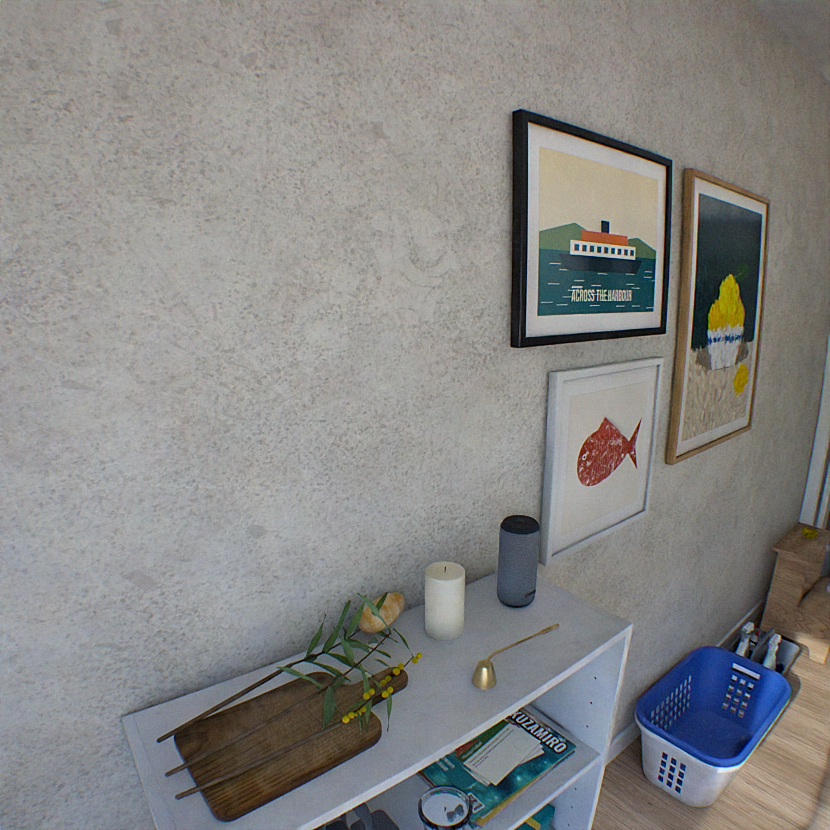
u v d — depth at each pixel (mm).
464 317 983
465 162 920
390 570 988
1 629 607
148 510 707
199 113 647
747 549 2236
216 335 723
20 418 591
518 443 1135
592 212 1110
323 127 754
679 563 1776
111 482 671
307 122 738
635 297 1261
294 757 639
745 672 1856
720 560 2036
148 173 627
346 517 908
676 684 1846
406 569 1011
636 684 1781
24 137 534
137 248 639
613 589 1515
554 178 1023
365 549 944
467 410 1029
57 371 608
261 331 761
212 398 736
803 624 2227
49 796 668
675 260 1401
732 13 1428
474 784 936
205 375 724
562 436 1179
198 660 787
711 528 1899
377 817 881
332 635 827
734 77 1482
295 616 881
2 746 621
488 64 909
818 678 2076
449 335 970
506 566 992
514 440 1125
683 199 1381
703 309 1492
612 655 966
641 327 1298
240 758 632
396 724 723
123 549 694
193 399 720
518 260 1000
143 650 731
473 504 1087
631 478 1398
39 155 548
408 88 823
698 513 1792
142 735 675
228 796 573
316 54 722
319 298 806
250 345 755
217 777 599
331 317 824
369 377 885
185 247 675
